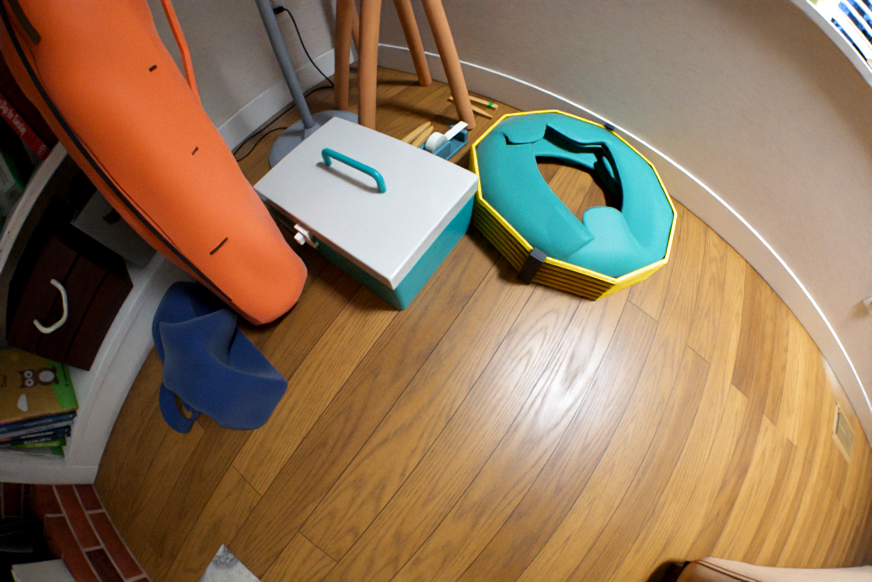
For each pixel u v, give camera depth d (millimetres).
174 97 165
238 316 487
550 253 431
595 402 427
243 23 428
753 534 279
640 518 348
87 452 313
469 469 399
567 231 421
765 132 285
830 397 354
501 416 426
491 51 571
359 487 389
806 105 168
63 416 254
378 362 458
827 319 357
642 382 434
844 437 281
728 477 348
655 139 506
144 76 123
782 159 287
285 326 480
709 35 236
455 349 464
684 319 471
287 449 407
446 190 406
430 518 372
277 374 434
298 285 431
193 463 385
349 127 467
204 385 318
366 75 439
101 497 315
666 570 297
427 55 666
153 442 391
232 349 454
